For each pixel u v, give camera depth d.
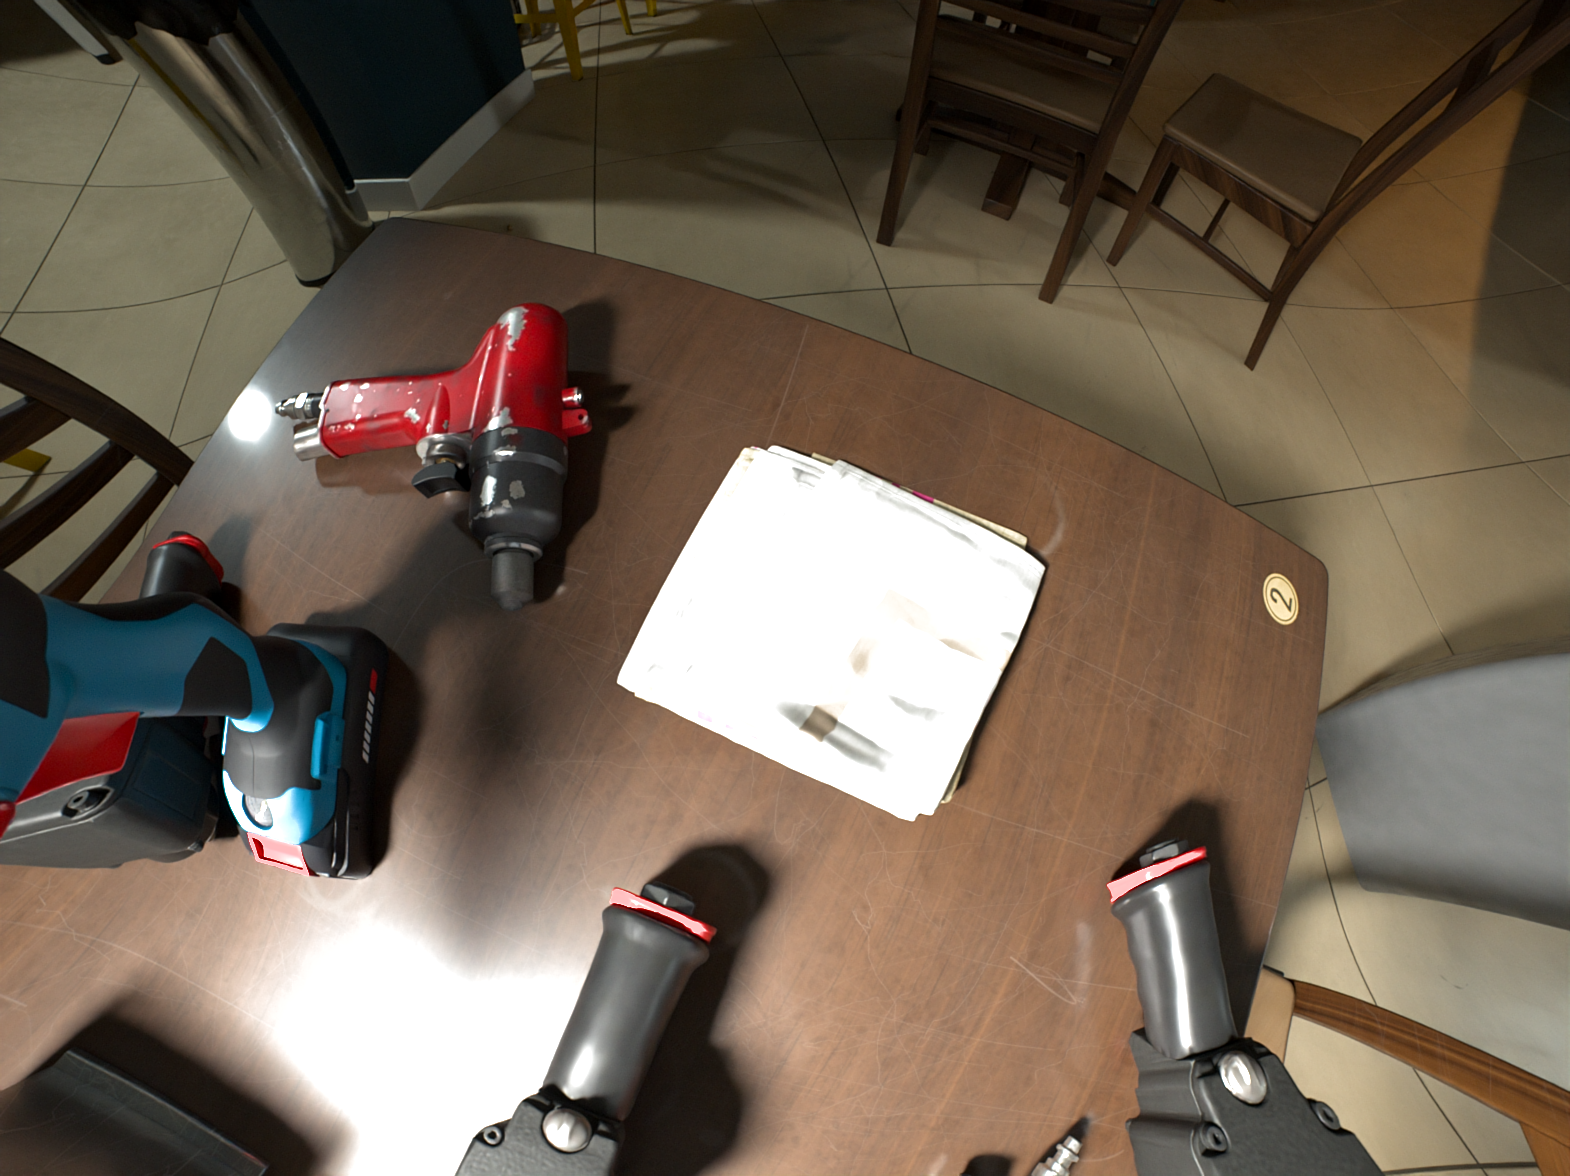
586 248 1.458
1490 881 0.769
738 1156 0.255
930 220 1.521
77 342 1.395
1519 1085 0.394
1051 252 1.506
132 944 0.271
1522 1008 0.904
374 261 0.455
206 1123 0.245
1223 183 1.103
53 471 1.236
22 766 0.136
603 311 0.428
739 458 0.385
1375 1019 0.458
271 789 0.249
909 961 0.296
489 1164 0.179
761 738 0.319
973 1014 0.285
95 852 0.228
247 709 0.236
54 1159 0.226
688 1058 0.276
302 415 0.378
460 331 0.423
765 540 0.359
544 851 0.310
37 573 1.134
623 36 1.942
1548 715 0.681
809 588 0.349
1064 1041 0.277
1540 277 1.654
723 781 0.326
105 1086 0.249
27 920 0.275
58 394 0.449
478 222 1.507
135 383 1.344
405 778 0.319
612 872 0.309
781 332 0.423
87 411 0.466
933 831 0.319
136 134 1.758
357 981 0.275
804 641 0.339
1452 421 1.417
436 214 1.531
